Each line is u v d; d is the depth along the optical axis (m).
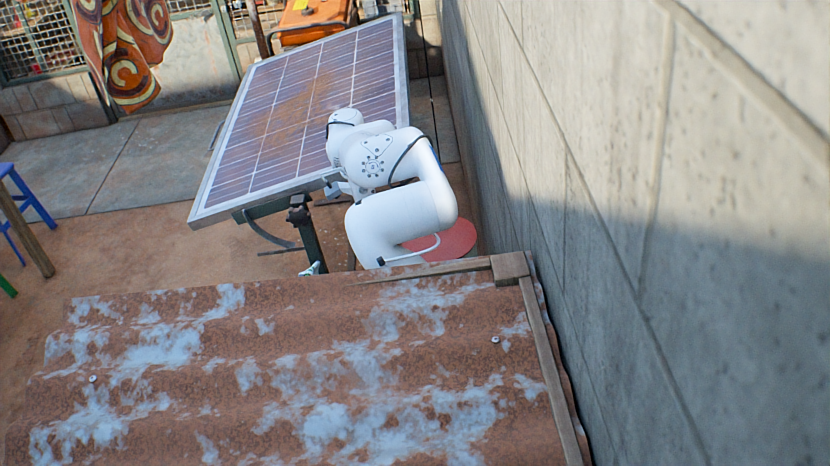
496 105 1.116
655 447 0.406
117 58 1.254
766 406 0.240
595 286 0.530
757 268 0.237
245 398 0.701
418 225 0.925
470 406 0.684
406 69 2.013
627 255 0.420
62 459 0.616
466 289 0.848
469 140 2.144
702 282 0.295
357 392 0.712
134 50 1.267
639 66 0.342
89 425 0.643
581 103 0.489
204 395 0.700
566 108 0.546
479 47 1.284
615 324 0.477
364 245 0.892
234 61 3.685
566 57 0.516
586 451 0.635
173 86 3.709
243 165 1.788
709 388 0.300
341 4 3.172
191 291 0.829
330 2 3.200
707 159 0.271
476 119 1.665
